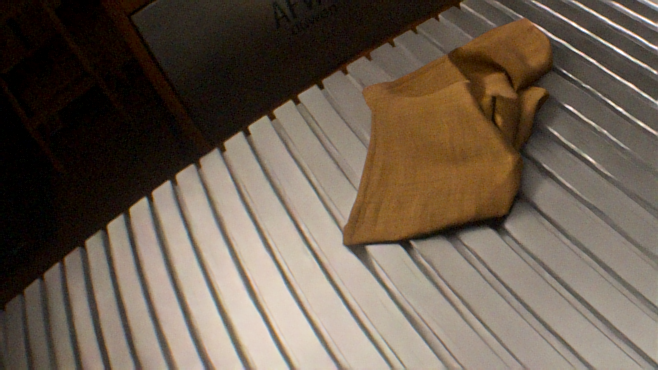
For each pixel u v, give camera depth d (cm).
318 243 43.6
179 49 54.8
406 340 37.8
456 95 48.2
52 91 163.7
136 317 37.0
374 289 40.7
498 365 36.7
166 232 43.6
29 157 139.3
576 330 38.6
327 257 42.6
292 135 52.5
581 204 48.0
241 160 50.1
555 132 52.4
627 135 52.0
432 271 43.3
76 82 176.6
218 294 40.7
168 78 55.4
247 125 68.3
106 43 181.8
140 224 44.0
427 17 84.4
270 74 67.8
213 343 36.3
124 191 153.5
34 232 127.6
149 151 167.2
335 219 46.8
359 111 54.8
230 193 47.1
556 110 54.5
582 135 52.1
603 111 54.3
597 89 56.5
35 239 128.7
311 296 40.0
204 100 61.1
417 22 83.5
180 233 43.6
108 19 177.8
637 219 45.4
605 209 46.2
